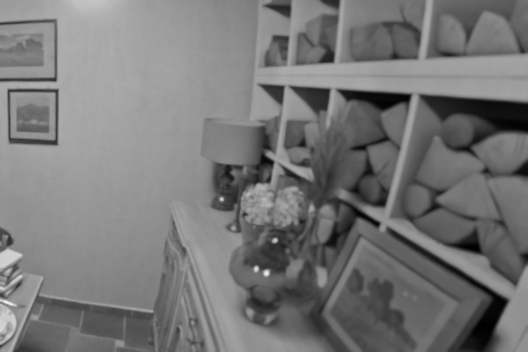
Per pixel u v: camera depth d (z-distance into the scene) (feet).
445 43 1.758
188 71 5.819
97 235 7.133
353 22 2.841
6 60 6.908
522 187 1.234
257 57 5.158
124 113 6.391
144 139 6.371
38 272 7.830
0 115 7.251
